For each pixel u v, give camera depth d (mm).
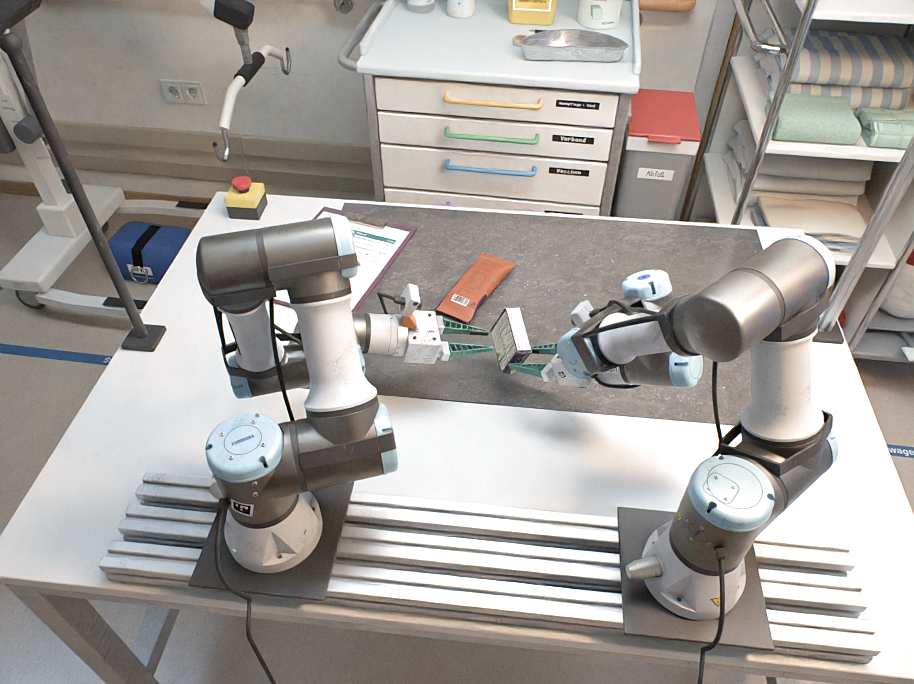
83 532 1012
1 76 2017
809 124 1584
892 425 2052
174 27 2289
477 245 1481
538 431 1140
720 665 932
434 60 1628
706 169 2113
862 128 1649
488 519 990
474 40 1707
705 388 1202
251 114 2476
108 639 1214
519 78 1575
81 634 1132
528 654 1593
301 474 826
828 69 1666
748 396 1189
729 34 2024
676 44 2096
